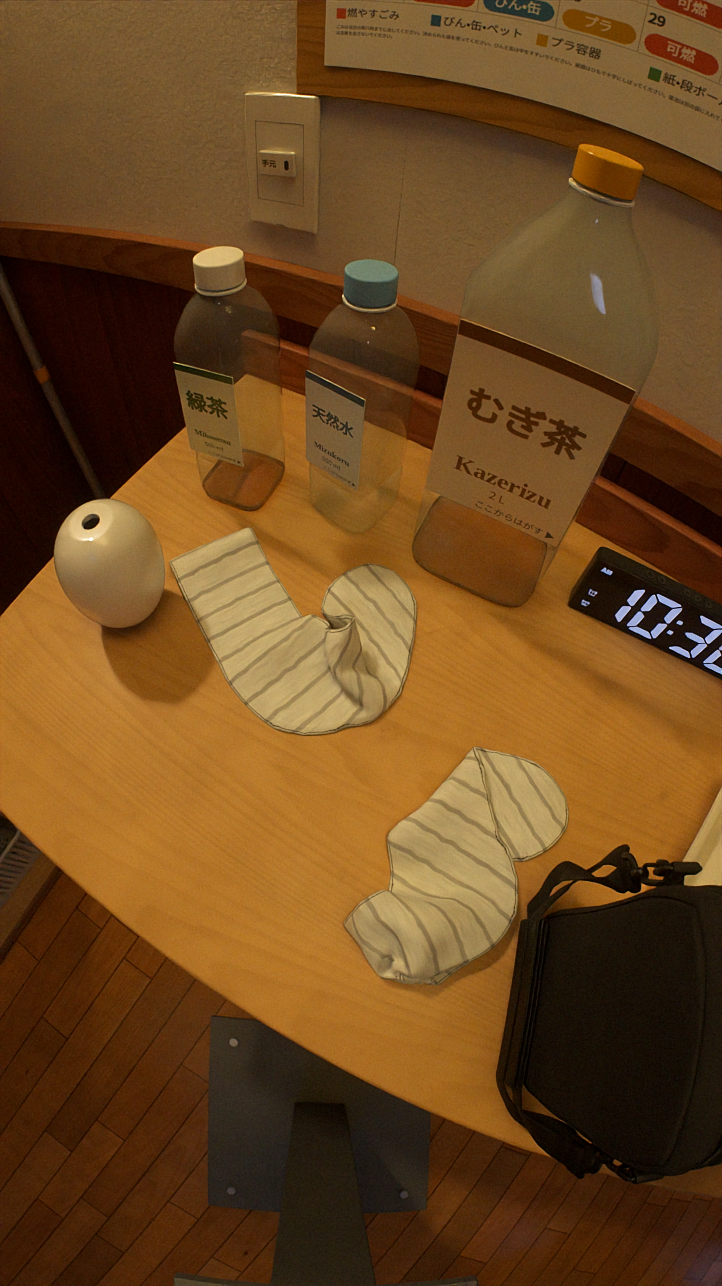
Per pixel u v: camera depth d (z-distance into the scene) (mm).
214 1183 732
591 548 445
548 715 371
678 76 167
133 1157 754
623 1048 157
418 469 480
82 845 316
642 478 399
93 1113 797
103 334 632
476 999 279
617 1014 170
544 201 284
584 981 207
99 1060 862
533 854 321
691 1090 114
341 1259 317
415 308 392
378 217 356
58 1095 806
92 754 346
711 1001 126
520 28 189
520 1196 722
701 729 366
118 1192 702
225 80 301
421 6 201
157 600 367
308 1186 488
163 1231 662
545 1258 622
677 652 391
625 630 403
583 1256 611
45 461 927
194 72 302
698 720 369
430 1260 645
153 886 307
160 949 288
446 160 294
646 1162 113
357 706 365
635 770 351
